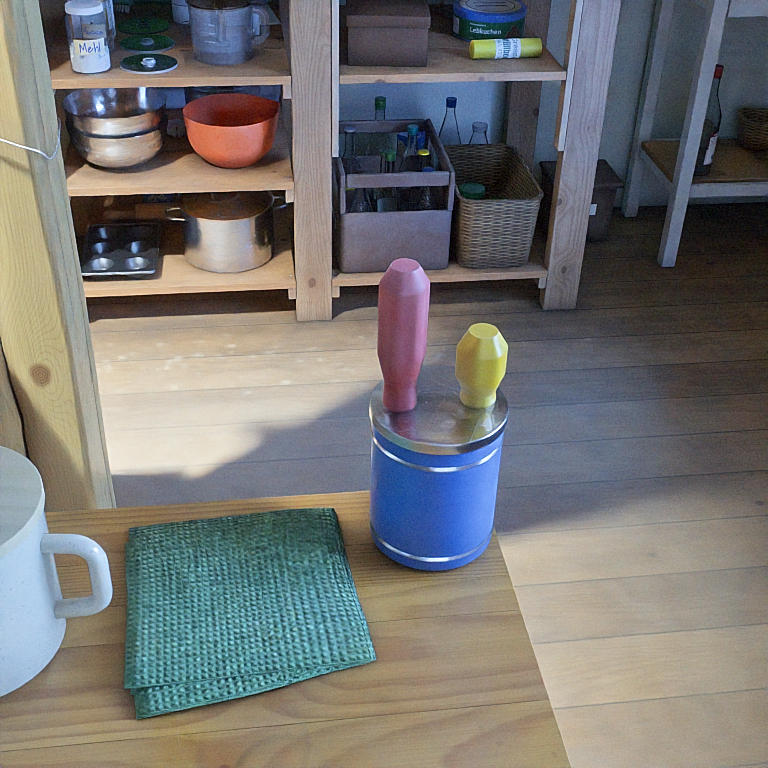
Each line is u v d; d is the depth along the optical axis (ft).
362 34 7.854
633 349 8.749
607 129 10.519
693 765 5.454
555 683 5.866
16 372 5.013
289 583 2.343
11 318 4.847
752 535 6.914
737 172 9.798
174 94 9.341
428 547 2.365
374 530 2.453
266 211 8.728
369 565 2.431
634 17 9.909
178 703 2.079
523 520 6.971
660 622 6.263
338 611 2.285
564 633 6.170
